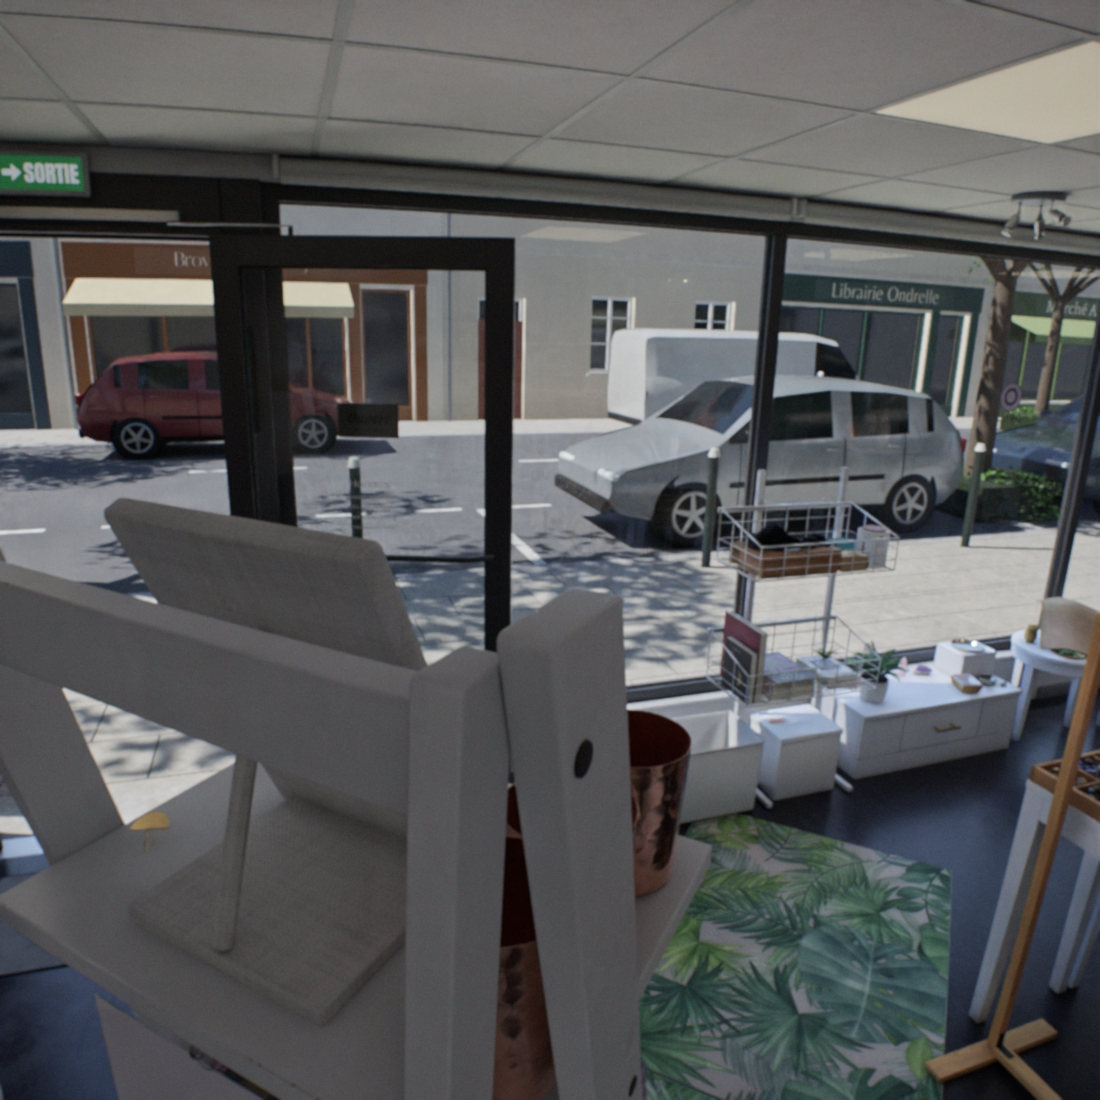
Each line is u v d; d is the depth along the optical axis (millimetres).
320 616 422
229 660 290
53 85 1671
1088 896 2155
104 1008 494
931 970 2369
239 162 2407
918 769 3527
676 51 1456
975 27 1266
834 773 3344
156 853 565
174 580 472
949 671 3763
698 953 2438
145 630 310
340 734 271
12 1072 1937
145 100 1813
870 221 3082
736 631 3107
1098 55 1345
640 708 3413
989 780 3440
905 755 3504
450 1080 262
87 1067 1970
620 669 289
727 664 3129
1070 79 1483
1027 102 1650
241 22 1341
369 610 397
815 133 2019
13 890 519
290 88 1734
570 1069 344
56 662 348
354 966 455
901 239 3256
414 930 256
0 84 1655
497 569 2656
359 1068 402
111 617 319
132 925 494
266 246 2382
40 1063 1970
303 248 2382
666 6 1253
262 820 589
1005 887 2066
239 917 490
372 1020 432
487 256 2380
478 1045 277
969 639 3884
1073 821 1863
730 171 2547
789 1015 2207
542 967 315
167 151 2337
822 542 2894
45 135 2130
